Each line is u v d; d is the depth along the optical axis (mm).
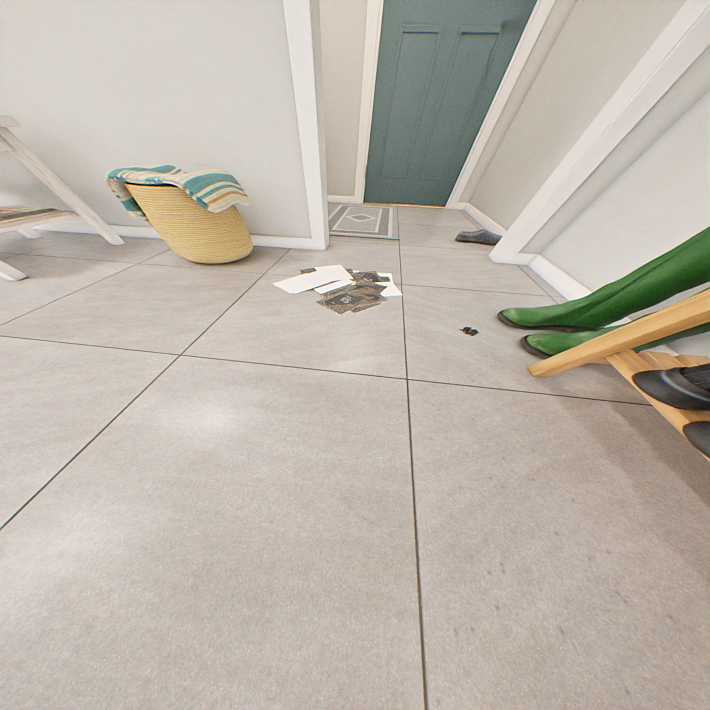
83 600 224
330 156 1570
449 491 306
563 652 209
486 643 212
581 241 722
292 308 636
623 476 327
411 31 1071
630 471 332
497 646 211
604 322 526
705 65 459
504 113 1282
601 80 760
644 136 562
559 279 768
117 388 415
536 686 196
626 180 621
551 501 300
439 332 573
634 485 318
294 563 248
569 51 940
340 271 824
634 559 259
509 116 1290
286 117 609
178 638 209
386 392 426
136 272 776
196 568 243
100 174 812
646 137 563
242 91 573
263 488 302
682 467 339
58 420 365
